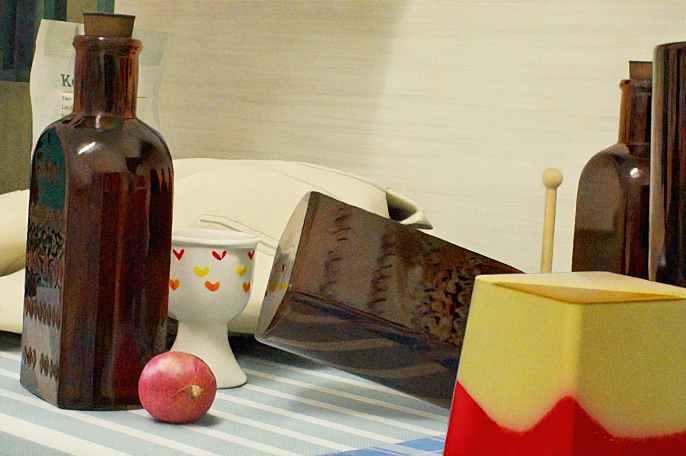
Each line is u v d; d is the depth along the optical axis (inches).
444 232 43.47
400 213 38.82
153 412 26.82
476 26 42.61
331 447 25.88
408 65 44.37
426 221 37.44
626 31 39.21
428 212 43.88
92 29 28.07
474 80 42.68
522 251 41.57
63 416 27.02
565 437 20.29
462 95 42.98
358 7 45.73
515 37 41.68
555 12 40.75
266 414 28.28
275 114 48.25
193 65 50.97
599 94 39.80
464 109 42.93
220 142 50.06
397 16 44.65
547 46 40.94
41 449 25.96
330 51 46.55
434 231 43.73
